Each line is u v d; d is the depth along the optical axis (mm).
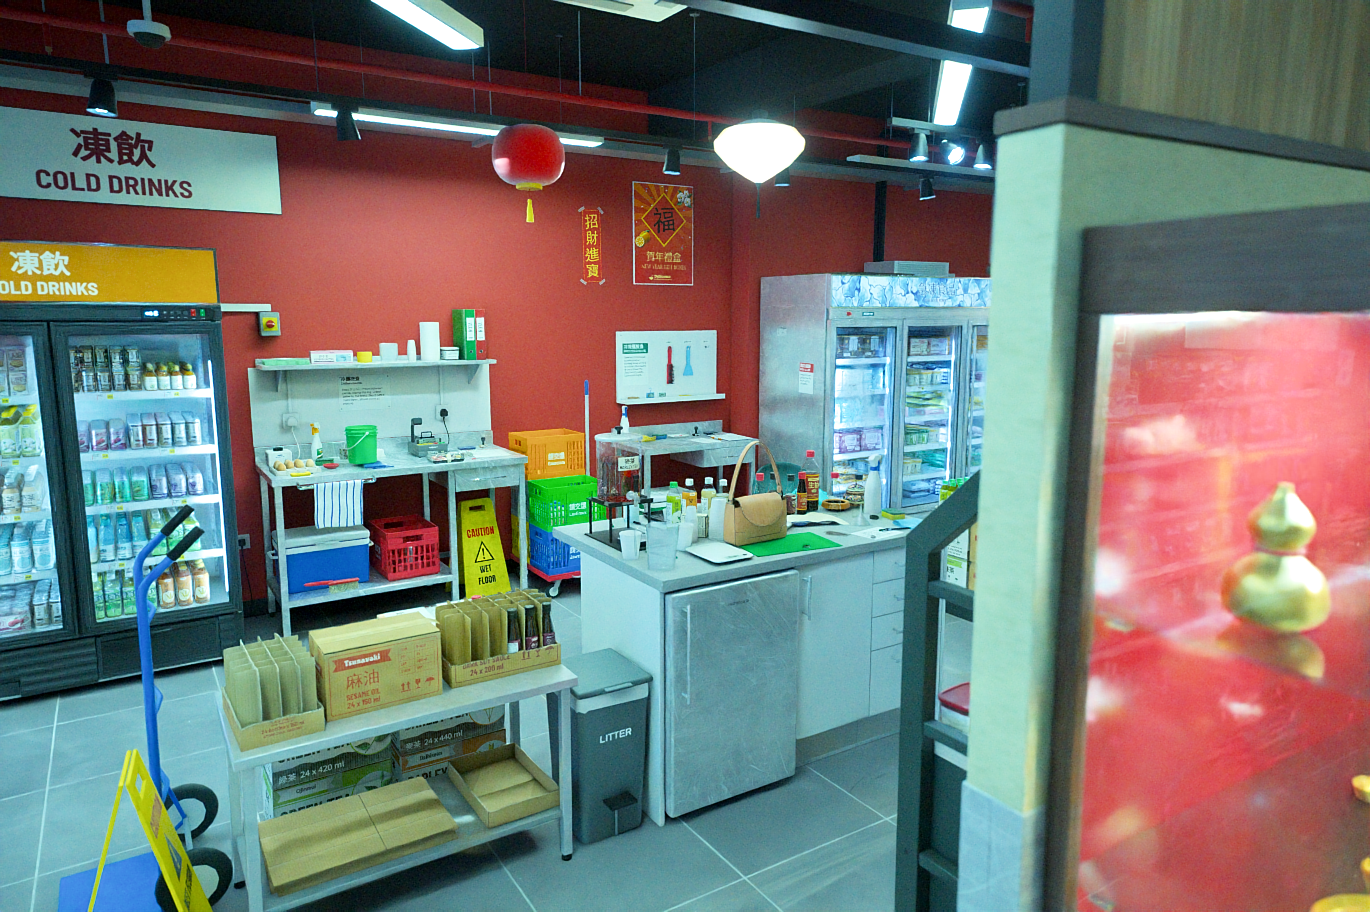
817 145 6739
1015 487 990
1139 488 1039
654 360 6427
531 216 4248
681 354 6544
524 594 2981
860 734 3673
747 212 6506
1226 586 933
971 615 5124
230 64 4834
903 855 1871
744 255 6577
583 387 6185
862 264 7130
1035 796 1028
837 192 6900
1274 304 798
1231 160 1078
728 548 3287
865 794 3306
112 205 4634
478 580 5442
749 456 6405
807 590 3330
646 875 2836
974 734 1068
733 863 2896
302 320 5173
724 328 6759
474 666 2765
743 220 6554
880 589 3539
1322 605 889
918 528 1759
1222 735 1216
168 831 2443
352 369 5349
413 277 5476
